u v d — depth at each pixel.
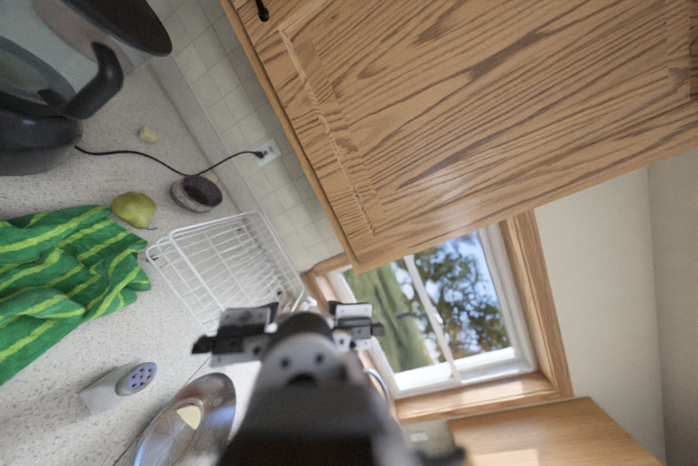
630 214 0.582
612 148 0.273
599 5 0.233
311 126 0.307
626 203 0.574
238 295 0.547
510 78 0.263
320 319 0.132
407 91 0.280
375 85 0.282
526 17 0.243
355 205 0.338
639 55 0.242
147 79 0.557
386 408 0.056
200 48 0.566
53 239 0.262
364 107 0.292
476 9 0.246
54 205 0.296
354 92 0.288
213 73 0.582
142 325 0.334
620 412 0.809
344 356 0.101
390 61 0.272
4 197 0.258
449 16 0.250
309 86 0.296
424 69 0.270
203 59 0.573
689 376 0.650
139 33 0.200
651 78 0.247
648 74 0.246
